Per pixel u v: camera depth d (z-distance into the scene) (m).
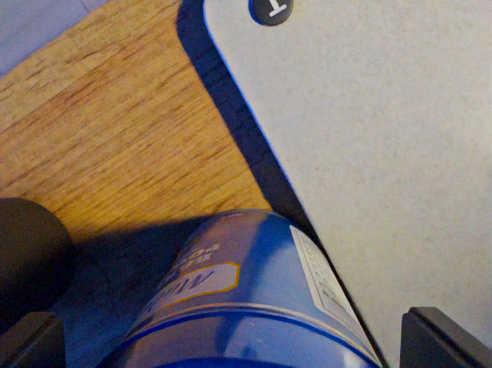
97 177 0.190
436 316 0.081
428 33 0.153
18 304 0.141
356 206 0.164
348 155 0.162
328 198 0.165
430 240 0.164
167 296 0.100
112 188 0.190
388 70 0.156
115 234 0.193
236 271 0.103
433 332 0.077
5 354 0.067
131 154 0.187
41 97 0.187
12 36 1.088
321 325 0.079
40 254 0.162
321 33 0.156
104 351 0.203
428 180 0.160
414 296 0.168
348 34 0.155
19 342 0.072
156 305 0.099
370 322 0.171
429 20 0.152
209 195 0.187
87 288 0.198
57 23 1.074
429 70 0.155
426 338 0.078
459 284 0.165
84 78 0.184
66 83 0.185
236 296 0.087
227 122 0.182
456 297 0.166
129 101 0.184
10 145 0.191
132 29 0.179
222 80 0.179
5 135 0.191
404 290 0.168
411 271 0.166
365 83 0.157
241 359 0.061
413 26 0.153
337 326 0.086
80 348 0.203
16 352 0.070
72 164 0.190
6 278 0.137
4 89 0.188
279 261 0.114
